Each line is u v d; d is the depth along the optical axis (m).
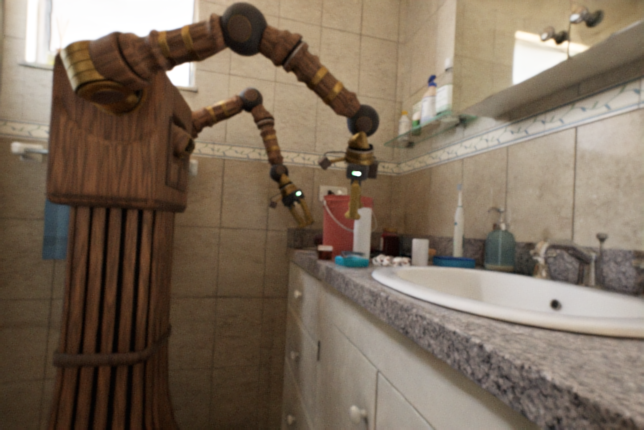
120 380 0.783
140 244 0.823
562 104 0.821
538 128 0.882
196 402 1.388
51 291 1.259
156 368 0.882
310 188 1.523
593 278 0.634
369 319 0.600
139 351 0.803
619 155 0.695
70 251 0.778
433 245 1.290
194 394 1.386
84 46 0.627
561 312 0.616
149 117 0.772
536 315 0.369
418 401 0.431
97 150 0.743
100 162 0.743
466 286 0.786
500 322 0.371
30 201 1.243
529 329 0.350
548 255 0.731
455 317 0.383
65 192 0.732
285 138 1.495
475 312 0.396
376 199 1.608
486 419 0.318
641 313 0.477
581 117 0.774
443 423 0.380
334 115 1.556
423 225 1.404
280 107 1.490
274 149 1.196
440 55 1.346
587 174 0.754
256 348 1.454
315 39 1.535
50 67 1.248
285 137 1.495
